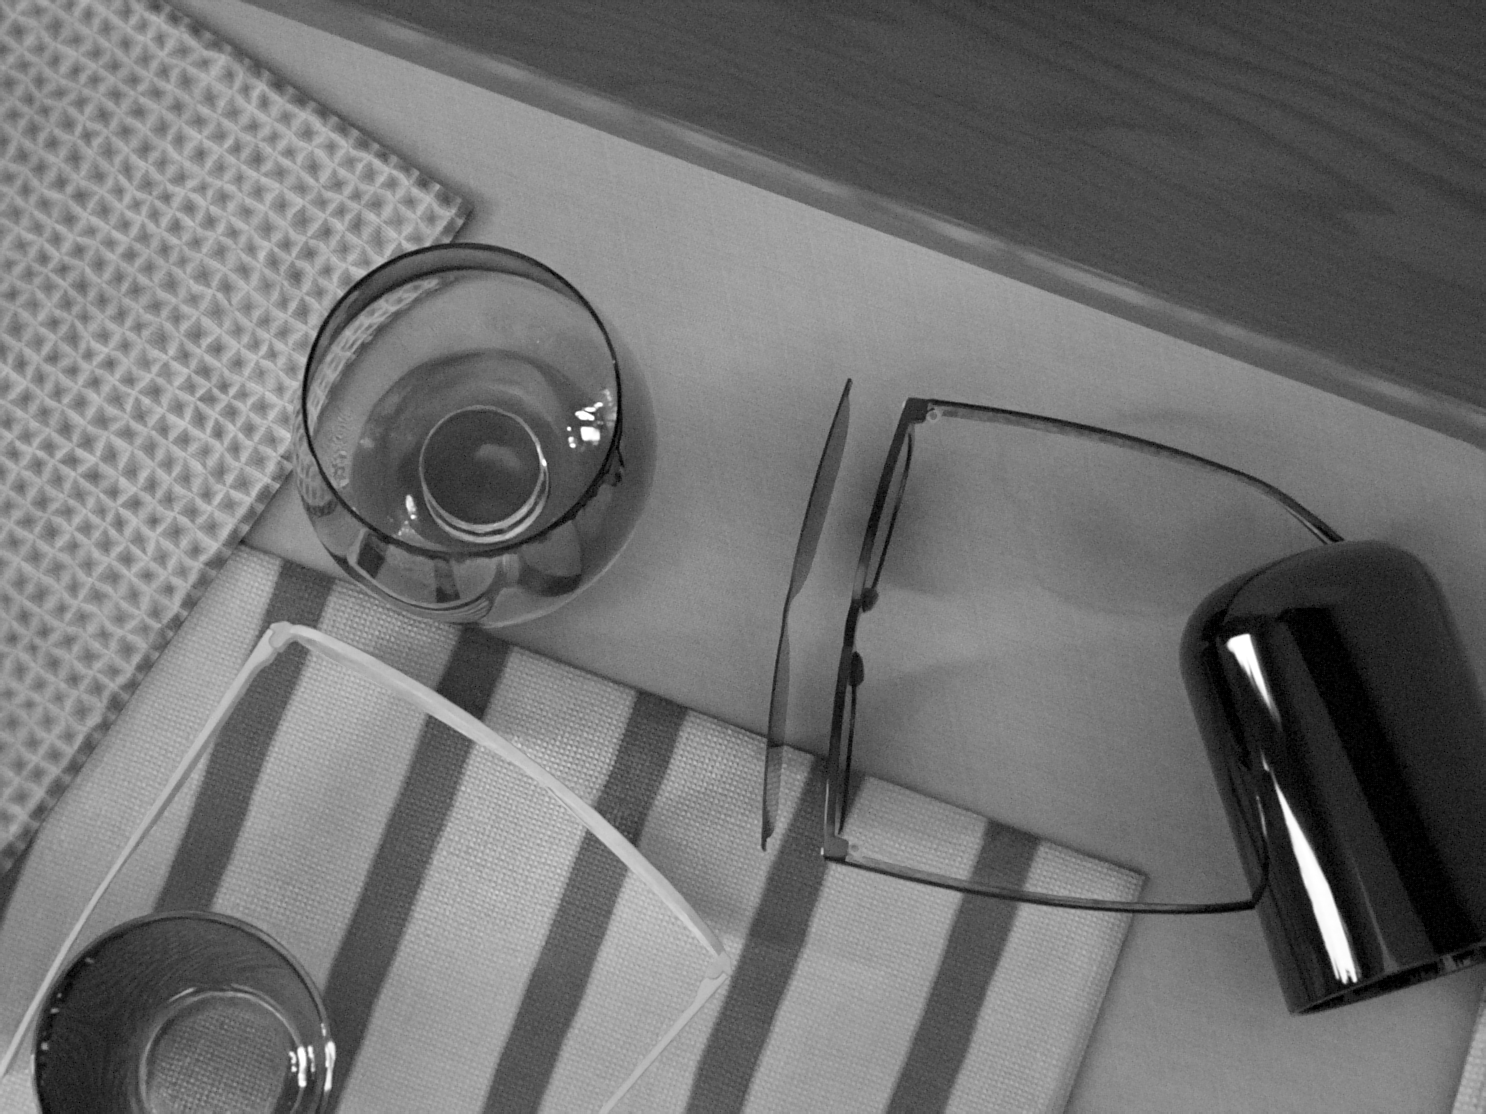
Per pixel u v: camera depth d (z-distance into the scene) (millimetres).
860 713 1139
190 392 1147
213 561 1139
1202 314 695
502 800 1134
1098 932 1130
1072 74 700
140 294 1150
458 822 1133
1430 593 1086
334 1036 1126
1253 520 1146
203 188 1154
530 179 1157
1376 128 699
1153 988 1129
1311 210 698
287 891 1131
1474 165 699
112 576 1139
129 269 1151
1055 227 697
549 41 701
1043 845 1133
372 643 1139
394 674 1088
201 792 1134
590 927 1130
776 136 699
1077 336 1152
